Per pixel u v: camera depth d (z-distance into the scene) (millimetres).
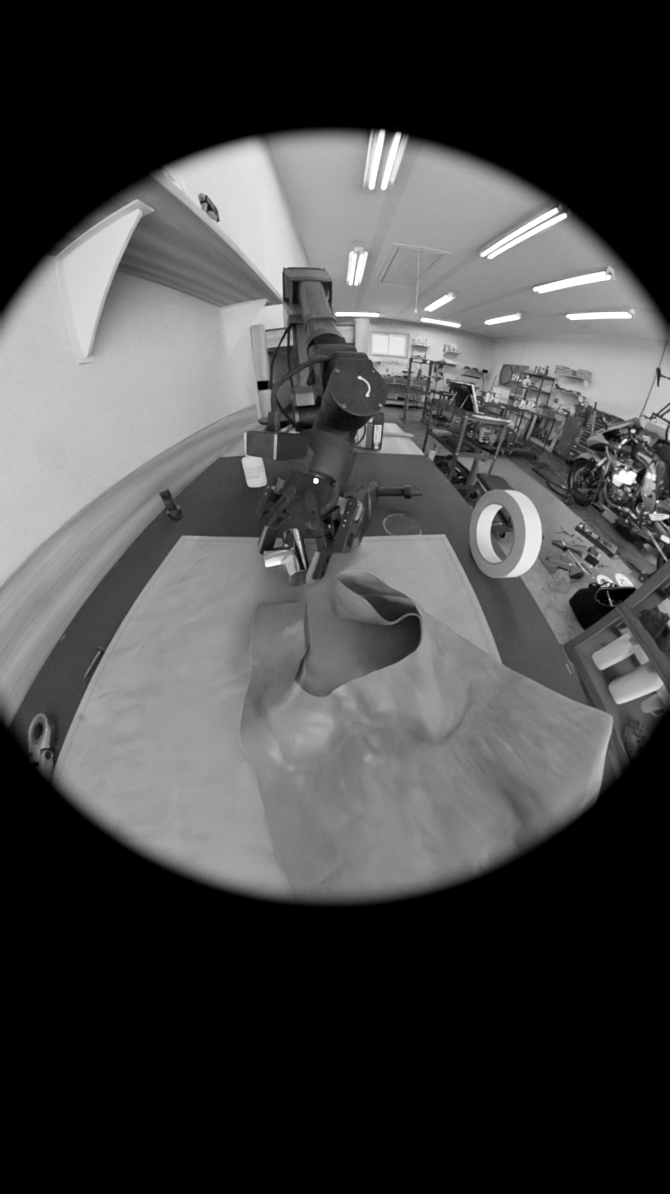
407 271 2115
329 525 243
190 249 199
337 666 177
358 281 2547
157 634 189
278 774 103
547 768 59
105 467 273
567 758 56
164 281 272
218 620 211
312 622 214
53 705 96
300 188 735
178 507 361
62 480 196
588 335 2124
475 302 2751
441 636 184
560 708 86
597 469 1525
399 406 6481
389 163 454
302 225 1213
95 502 246
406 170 518
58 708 97
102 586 232
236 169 278
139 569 264
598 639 609
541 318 2433
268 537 271
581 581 1058
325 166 536
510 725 101
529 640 174
